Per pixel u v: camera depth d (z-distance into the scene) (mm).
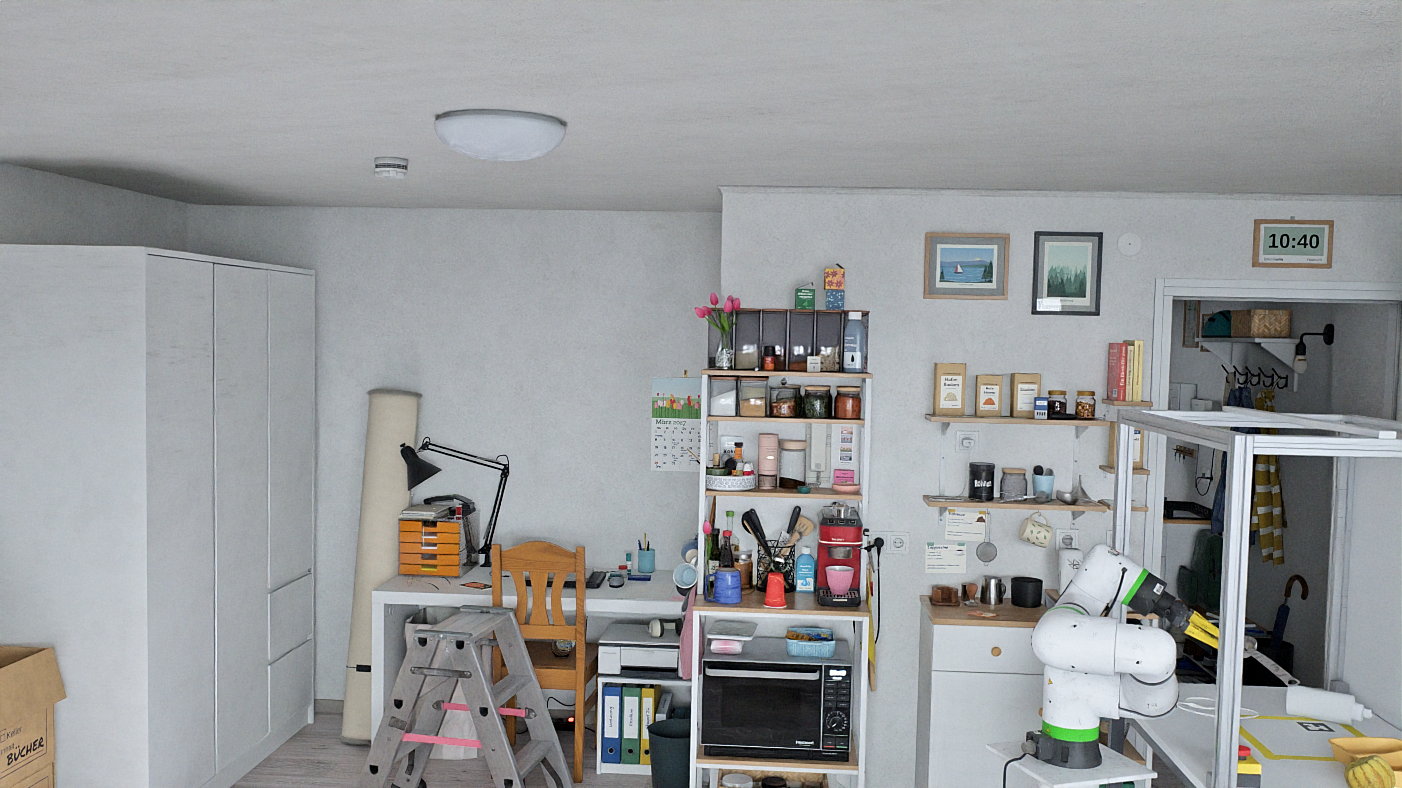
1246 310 5592
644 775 4952
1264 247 4316
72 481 4021
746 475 4319
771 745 4140
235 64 2547
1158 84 2553
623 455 5523
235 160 4042
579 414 5526
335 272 5565
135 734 4057
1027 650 4097
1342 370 4865
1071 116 2938
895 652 4510
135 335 3978
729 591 4165
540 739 4484
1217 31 2110
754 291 4469
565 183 4488
